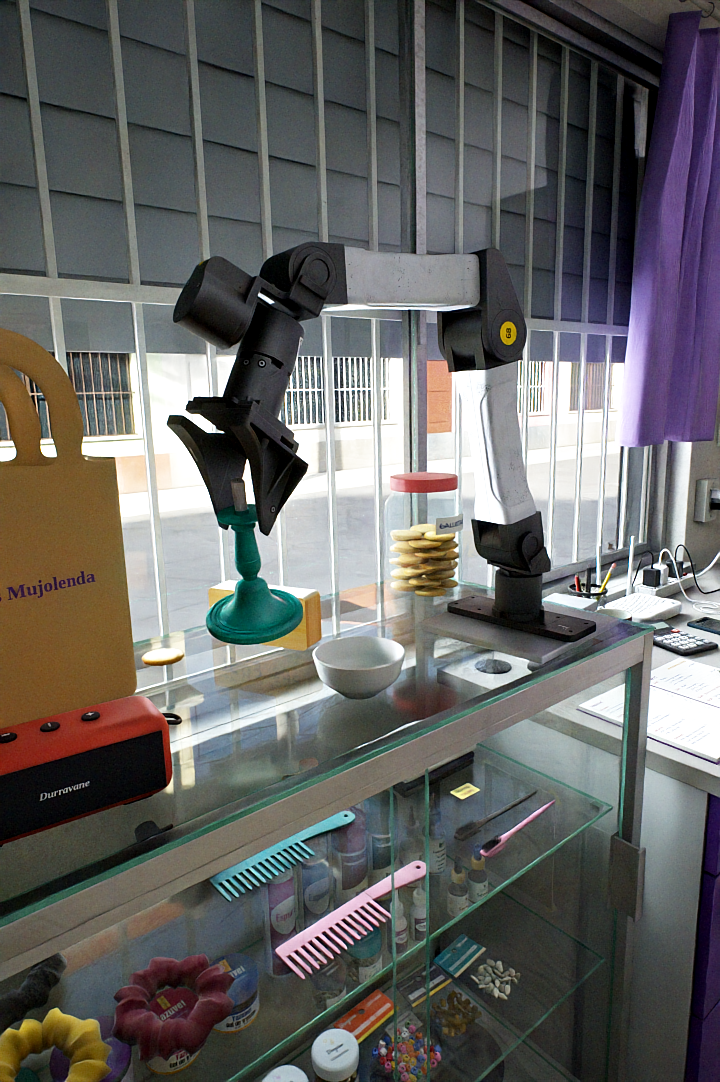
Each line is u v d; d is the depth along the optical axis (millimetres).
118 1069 818
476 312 813
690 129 1584
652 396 1704
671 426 1825
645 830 1041
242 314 638
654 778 1017
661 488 1997
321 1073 831
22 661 665
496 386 822
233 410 607
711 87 1586
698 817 973
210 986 685
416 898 1091
